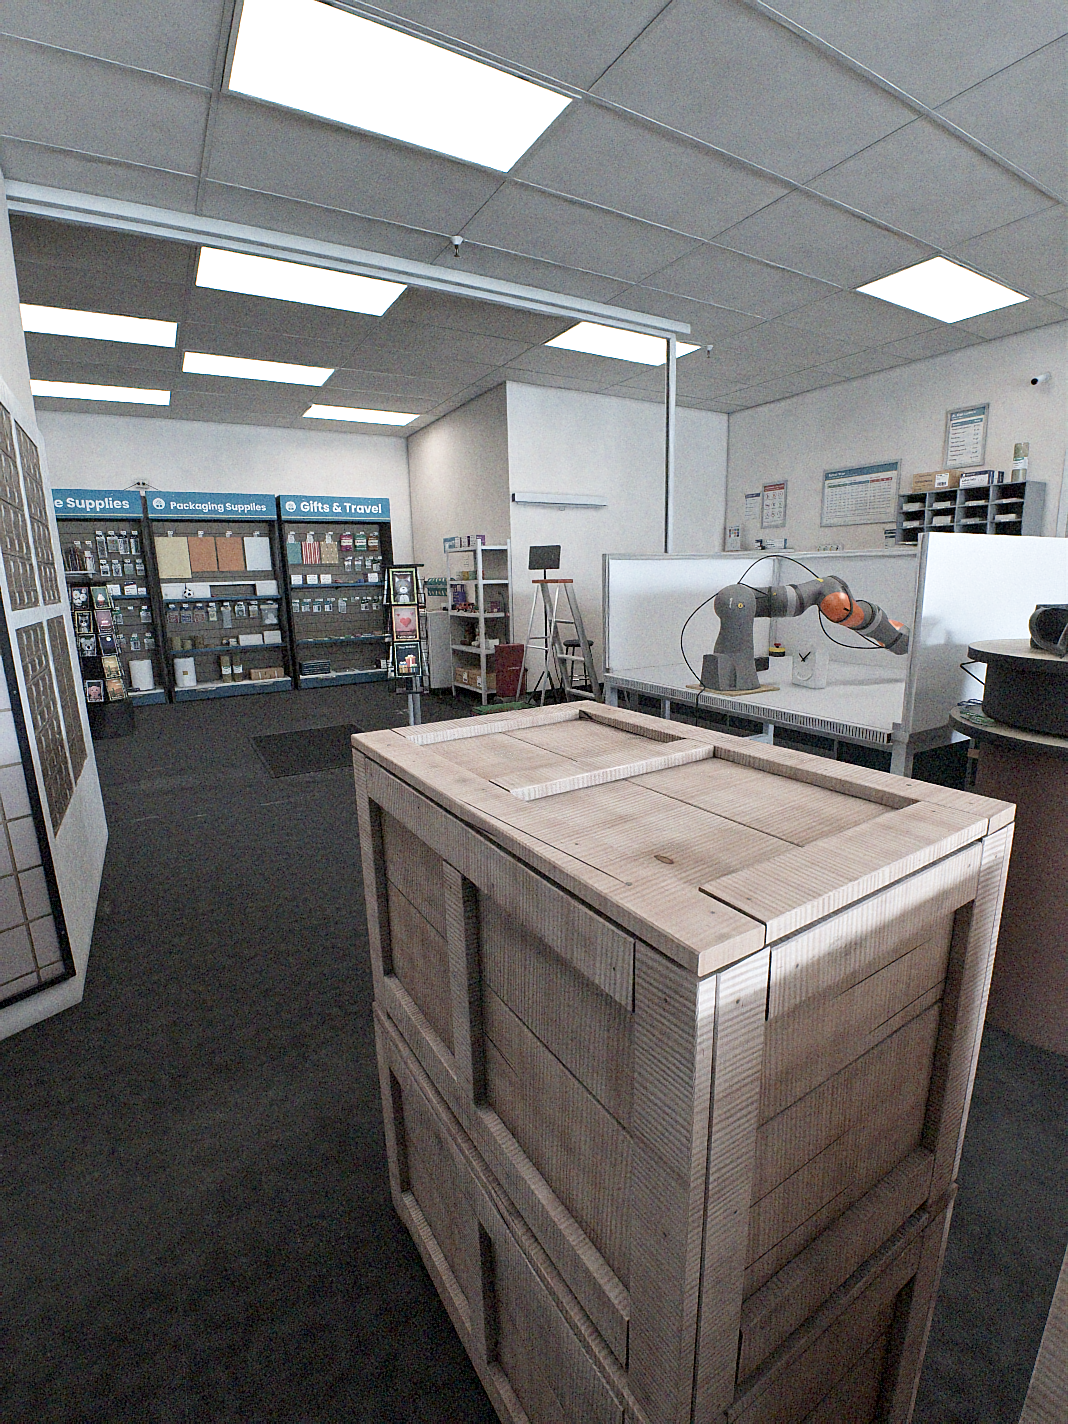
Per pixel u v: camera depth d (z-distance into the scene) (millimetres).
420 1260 1186
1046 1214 1226
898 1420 867
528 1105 752
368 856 1112
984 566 2081
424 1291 1131
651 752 952
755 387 6278
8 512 1957
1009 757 1673
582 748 1056
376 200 3005
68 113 2322
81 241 3235
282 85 2248
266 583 7435
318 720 5951
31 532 2279
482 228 3287
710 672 2803
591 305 4222
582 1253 655
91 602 5199
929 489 5296
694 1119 475
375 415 7036
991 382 5017
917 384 5507
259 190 2883
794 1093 584
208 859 2985
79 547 6639
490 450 6341
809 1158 622
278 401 6372
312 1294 1127
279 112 2385
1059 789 1562
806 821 725
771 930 486
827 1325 667
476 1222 886
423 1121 1032
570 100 2373
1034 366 4752
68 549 6596
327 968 2123
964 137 2578
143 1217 1270
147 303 4015
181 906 2548
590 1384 658
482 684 6357
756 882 545
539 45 2112
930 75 2244
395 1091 1187
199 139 2517
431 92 2313
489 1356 942
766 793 821
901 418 5666
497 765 971
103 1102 1566
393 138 2558
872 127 2533
